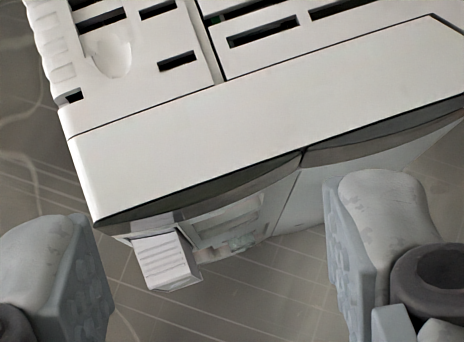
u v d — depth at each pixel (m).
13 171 0.271
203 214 0.130
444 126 0.127
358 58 0.113
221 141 0.114
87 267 0.096
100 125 0.115
